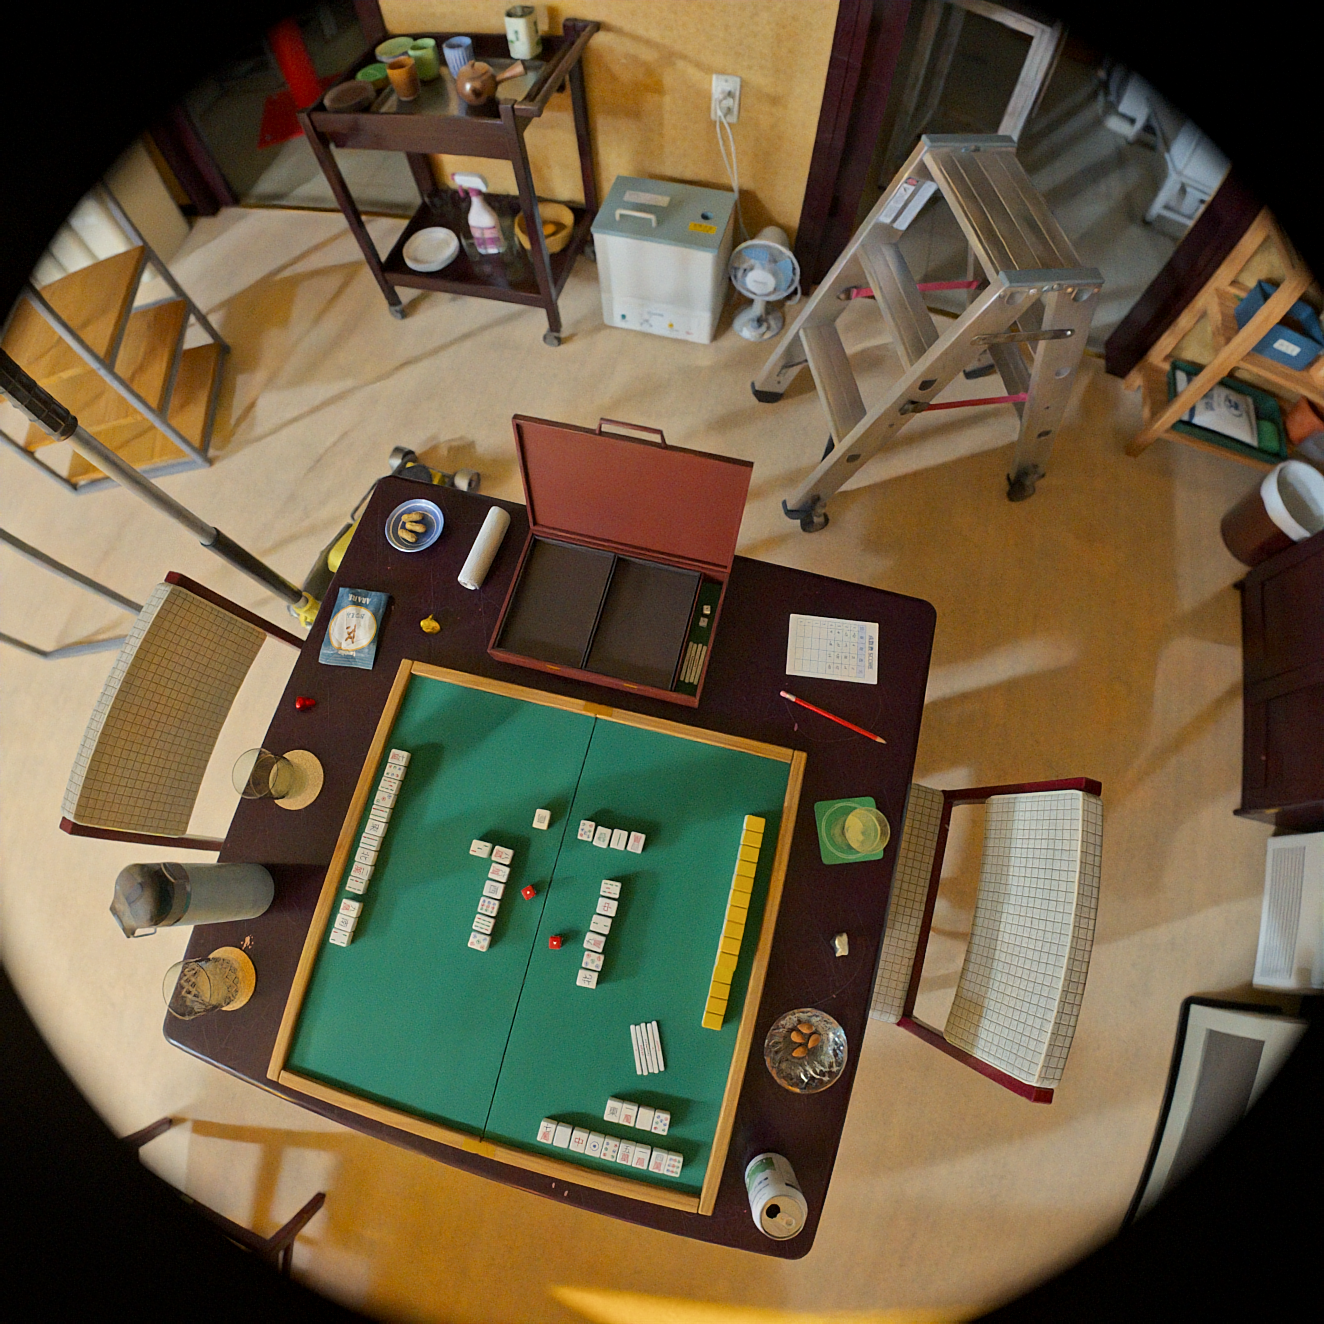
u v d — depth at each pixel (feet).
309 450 5.946
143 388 5.219
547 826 2.990
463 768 3.106
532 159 5.712
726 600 3.413
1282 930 4.212
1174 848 4.783
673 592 3.327
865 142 4.943
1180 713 5.124
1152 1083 4.234
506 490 5.786
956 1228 3.971
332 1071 2.673
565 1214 4.049
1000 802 3.404
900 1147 4.173
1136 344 5.765
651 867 2.963
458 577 3.459
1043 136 7.505
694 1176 2.552
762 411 6.038
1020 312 3.540
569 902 2.915
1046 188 7.138
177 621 3.248
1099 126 7.680
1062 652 5.296
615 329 6.354
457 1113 2.629
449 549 3.511
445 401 6.097
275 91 8.036
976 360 5.892
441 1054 2.707
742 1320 3.791
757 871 2.956
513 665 3.304
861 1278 3.877
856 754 3.157
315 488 5.814
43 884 4.685
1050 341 3.824
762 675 3.284
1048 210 3.594
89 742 2.923
